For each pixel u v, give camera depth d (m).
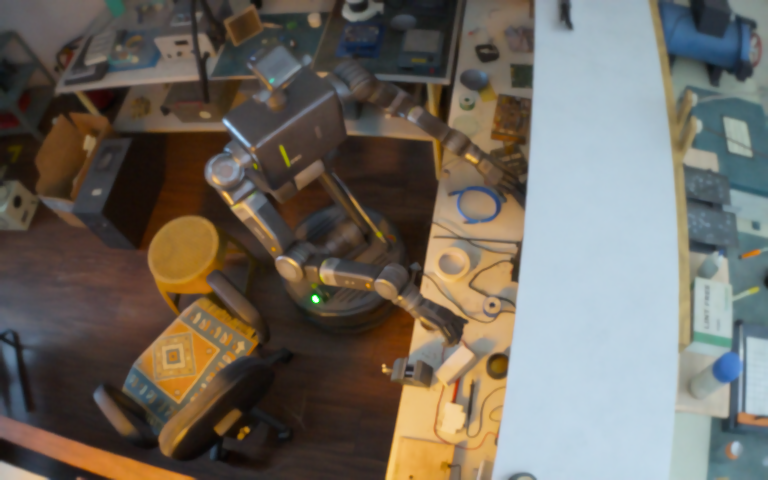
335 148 1.851
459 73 2.076
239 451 2.533
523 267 1.079
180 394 2.151
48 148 2.743
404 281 1.559
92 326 2.842
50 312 2.915
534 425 1.004
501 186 1.752
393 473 1.661
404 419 1.714
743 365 1.526
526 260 1.084
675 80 1.949
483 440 1.640
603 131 1.200
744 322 1.633
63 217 2.984
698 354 1.266
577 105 1.209
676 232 1.157
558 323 1.060
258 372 1.768
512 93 2.015
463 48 2.115
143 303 2.833
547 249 1.096
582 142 1.181
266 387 1.981
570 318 1.066
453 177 1.935
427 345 1.771
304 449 2.495
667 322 1.095
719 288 1.235
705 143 1.645
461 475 1.641
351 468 2.443
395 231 2.461
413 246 2.709
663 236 1.148
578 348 1.053
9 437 1.834
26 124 3.166
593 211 1.136
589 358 1.051
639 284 1.108
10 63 3.140
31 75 3.072
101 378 2.743
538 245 1.096
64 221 3.094
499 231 1.851
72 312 2.890
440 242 1.868
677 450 1.559
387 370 1.722
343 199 2.324
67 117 3.385
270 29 2.299
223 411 1.770
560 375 1.034
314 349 2.626
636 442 1.022
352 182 2.863
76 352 2.812
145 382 2.191
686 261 1.155
